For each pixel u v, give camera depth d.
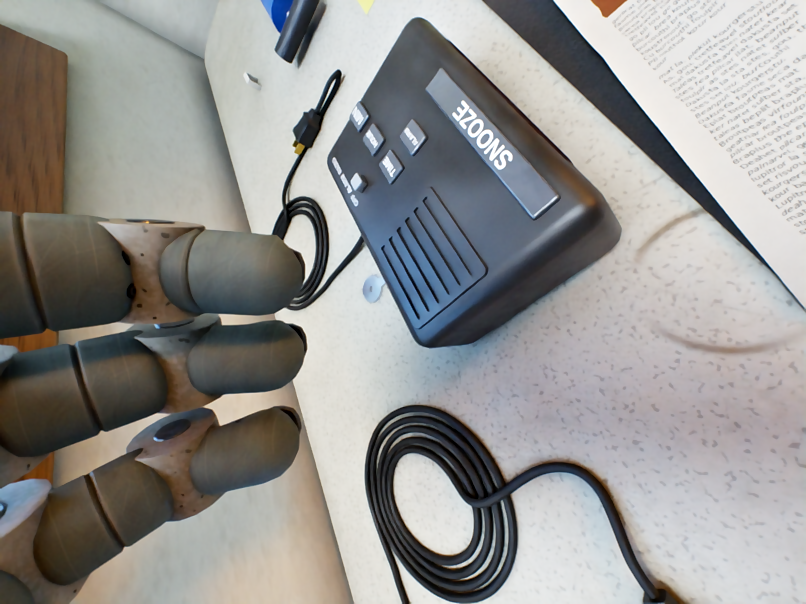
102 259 0.068
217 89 0.582
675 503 0.143
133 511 0.085
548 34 0.185
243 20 0.508
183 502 0.096
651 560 0.148
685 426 0.142
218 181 0.513
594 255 0.152
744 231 0.129
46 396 0.074
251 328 0.098
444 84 0.158
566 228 0.122
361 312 0.292
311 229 0.354
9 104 0.348
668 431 0.145
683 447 0.142
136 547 0.237
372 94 0.198
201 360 0.093
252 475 0.097
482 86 0.149
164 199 0.426
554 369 0.179
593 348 0.166
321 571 0.305
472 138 0.147
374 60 0.291
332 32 0.338
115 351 0.084
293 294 0.087
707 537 0.136
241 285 0.077
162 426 0.103
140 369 0.085
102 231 0.070
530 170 0.128
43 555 0.074
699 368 0.139
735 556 0.130
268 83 0.439
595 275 0.167
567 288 0.176
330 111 0.336
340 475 0.305
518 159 0.132
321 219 0.332
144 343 0.089
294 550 0.301
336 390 0.314
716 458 0.135
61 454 0.239
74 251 0.065
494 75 0.210
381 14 0.287
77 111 0.415
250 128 0.476
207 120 0.584
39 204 0.311
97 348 0.083
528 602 0.184
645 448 0.151
